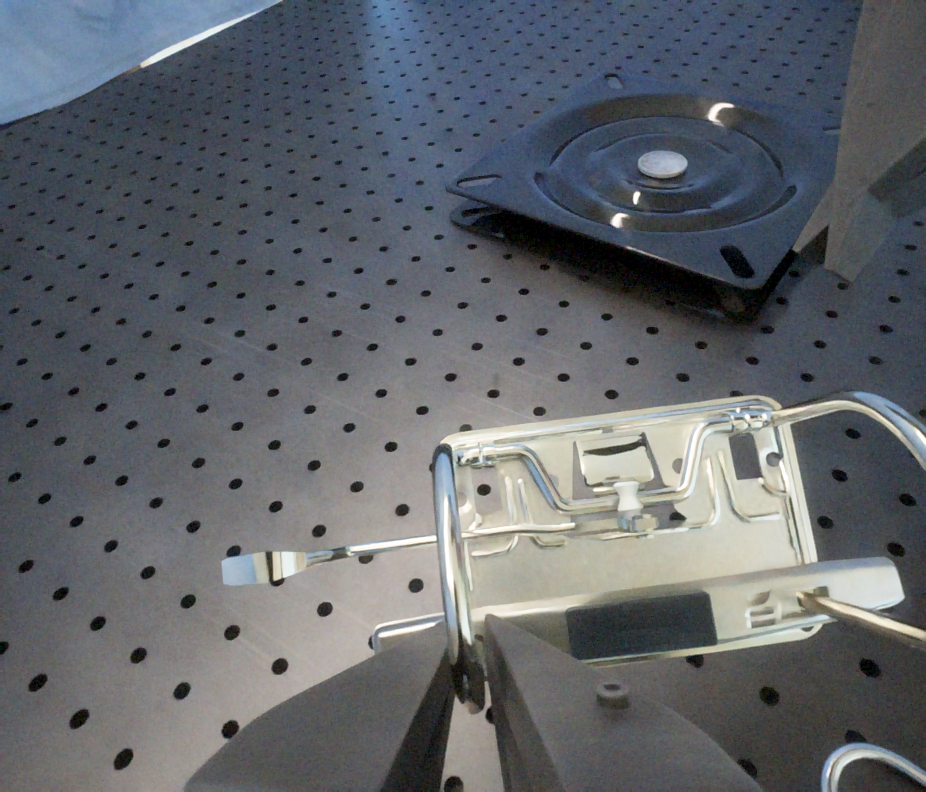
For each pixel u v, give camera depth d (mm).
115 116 603
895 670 218
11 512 298
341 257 412
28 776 223
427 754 108
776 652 225
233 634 255
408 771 80
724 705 215
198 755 220
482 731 217
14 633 257
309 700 87
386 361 343
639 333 339
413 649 111
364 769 69
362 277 396
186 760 219
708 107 457
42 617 261
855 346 318
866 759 199
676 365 321
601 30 632
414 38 664
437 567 259
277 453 307
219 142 542
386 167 485
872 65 107
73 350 374
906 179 111
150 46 701
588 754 72
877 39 106
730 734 209
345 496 287
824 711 211
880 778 199
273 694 232
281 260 416
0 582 274
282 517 283
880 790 197
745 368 316
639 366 323
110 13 654
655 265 371
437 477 112
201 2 731
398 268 398
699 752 72
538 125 454
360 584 258
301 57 659
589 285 370
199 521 285
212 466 306
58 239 461
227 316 382
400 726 80
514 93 551
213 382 345
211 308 389
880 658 220
